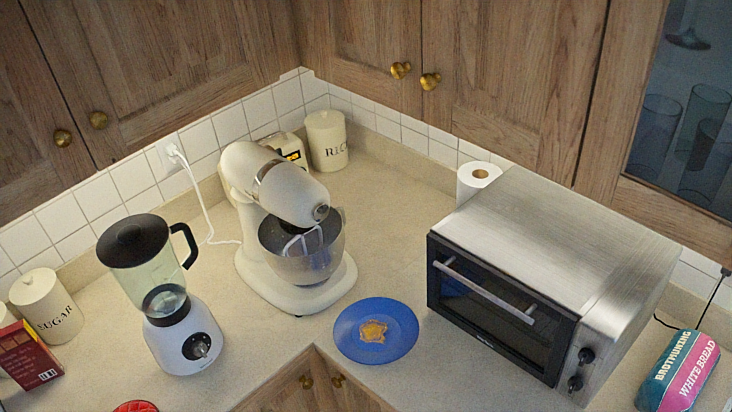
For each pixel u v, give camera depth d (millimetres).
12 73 760
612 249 1065
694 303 1194
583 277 1014
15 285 1168
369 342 1238
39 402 1134
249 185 1159
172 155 1380
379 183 1657
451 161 1525
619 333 920
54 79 829
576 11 686
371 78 1063
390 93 1052
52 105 835
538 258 1052
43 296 1146
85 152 925
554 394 1134
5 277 1200
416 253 1441
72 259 1322
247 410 1243
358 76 1087
